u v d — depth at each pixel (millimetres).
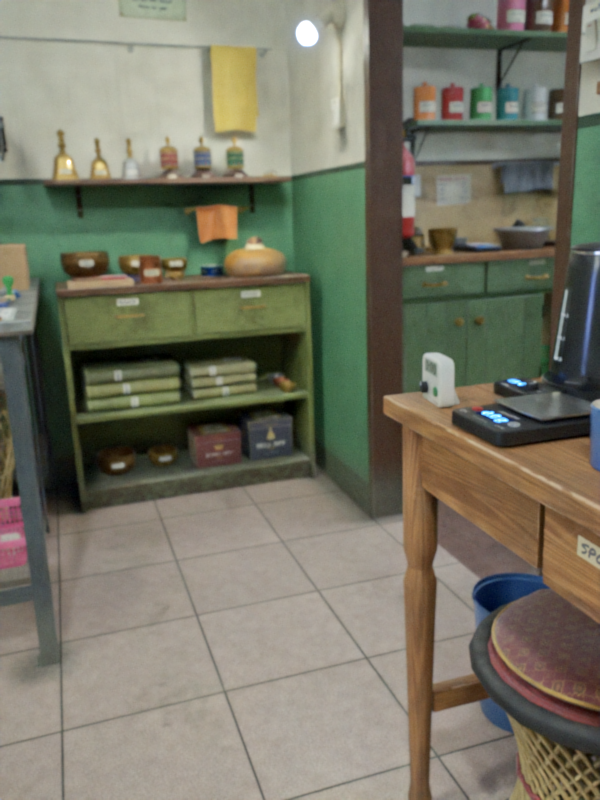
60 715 1566
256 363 3071
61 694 1634
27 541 1660
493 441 868
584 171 1353
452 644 1767
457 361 2886
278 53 2839
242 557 2251
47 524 2052
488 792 1322
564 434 883
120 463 2742
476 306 2860
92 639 1842
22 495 1634
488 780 1350
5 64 2557
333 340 2700
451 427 957
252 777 1374
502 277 2871
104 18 2623
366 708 1551
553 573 812
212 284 2590
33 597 1693
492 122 2973
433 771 1374
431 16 3002
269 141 2901
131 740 1482
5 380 1570
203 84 2776
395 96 2202
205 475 2759
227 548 2316
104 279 2505
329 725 1504
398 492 2510
